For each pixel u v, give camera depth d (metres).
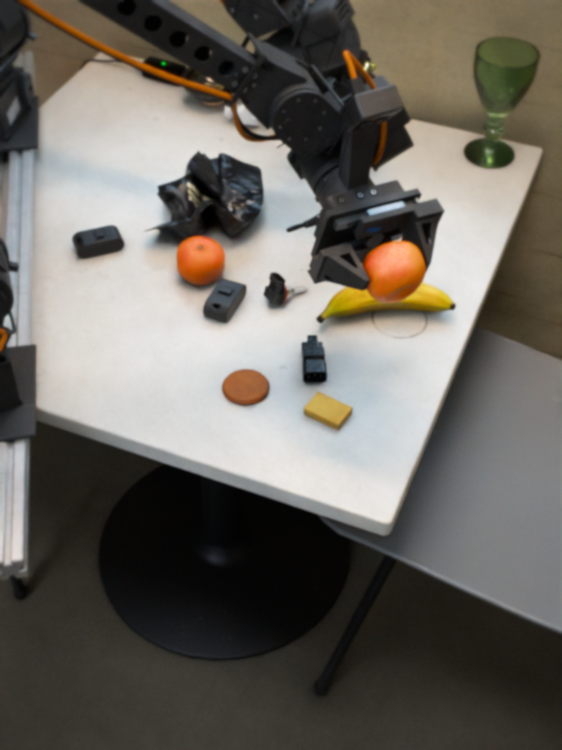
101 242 1.324
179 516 1.936
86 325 1.244
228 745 1.640
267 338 1.233
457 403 1.552
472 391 1.566
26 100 1.480
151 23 0.897
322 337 1.236
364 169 0.986
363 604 1.522
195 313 1.262
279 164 1.493
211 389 1.172
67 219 1.392
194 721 1.668
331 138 0.980
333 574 1.860
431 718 1.678
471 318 1.264
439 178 1.474
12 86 1.448
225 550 1.851
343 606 1.824
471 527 1.390
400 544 1.345
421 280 0.982
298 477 1.083
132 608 1.803
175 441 1.116
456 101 1.574
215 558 1.857
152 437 1.119
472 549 1.358
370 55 1.578
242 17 1.195
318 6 1.181
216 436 1.122
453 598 1.839
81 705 1.684
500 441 1.507
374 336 1.238
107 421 1.135
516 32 1.466
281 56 0.957
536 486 1.454
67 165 1.483
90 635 1.775
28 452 1.089
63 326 1.242
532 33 1.458
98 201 1.422
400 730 1.663
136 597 1.818
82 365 1.196
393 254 0.963
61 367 1.193
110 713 1.675
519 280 1.754
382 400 1.164
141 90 1.633
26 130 1.479
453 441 1.503
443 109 1.592
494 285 1.781
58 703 1.686
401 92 1.600
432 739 1.653
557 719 1.680
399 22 1.524
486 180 1.473
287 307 1.273
